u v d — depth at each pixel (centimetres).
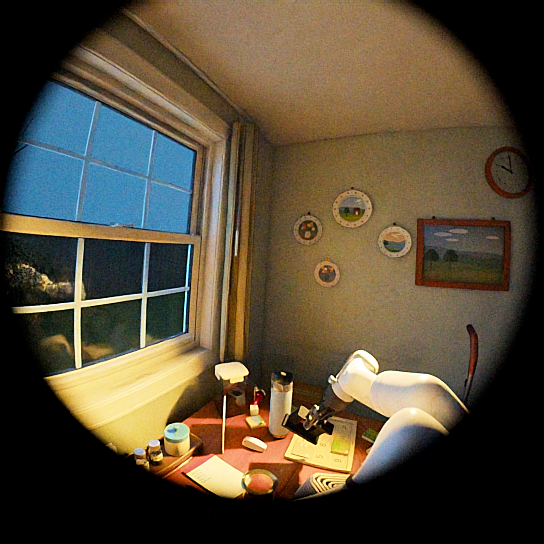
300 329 155.3
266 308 167.4
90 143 73.0
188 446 69.5
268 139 165.7
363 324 138.9
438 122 124.0
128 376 80.4
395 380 36.7
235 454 71.1
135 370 83.3
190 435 75.3
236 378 92.3
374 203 142.9
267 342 164.6
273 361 161.2
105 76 69.9
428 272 126.0
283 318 161.2
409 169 135.7
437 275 123.8
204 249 119.0
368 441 77.9
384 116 125.8
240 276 113.1
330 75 98.1
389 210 138.8
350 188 150.0
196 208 119.6
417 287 128.3
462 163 123.0
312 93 111.9
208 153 123.2
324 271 151.1
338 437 80.5
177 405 93.4
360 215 144.7
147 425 78.7
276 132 154.8
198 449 70.4
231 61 93.0
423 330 124.4
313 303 153.3
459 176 123.4
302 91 111.0
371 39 76.2
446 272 121.9
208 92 109.1
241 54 88.9
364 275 141.5
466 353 113.0
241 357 110.0
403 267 132.6
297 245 161.8
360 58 86.3
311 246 157.4
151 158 96.1
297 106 124.0
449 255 122.0
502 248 110.1
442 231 124.7
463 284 116.1
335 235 151.3
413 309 128.0
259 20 72.5
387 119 128.4
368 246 142.1
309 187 161.9
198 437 74.2
